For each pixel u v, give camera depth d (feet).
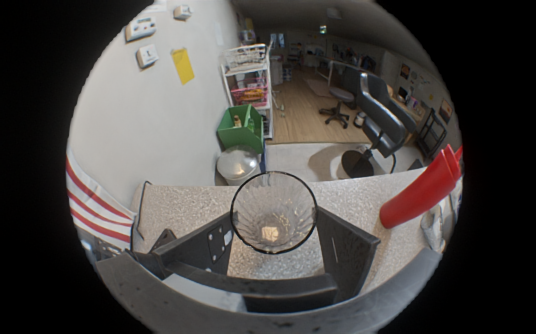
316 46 13.159
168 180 1.302
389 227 0.391
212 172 2.636
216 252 0.187
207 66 2.030
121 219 0.414
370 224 0.466
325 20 4.438
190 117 1.781
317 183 0.656
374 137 2.283
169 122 1.290
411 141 4.562
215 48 2.152
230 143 3.100
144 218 0.579
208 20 1.260
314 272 0.392
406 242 0.300
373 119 1.984
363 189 0.591
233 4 1.979
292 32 11.487
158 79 0.882
